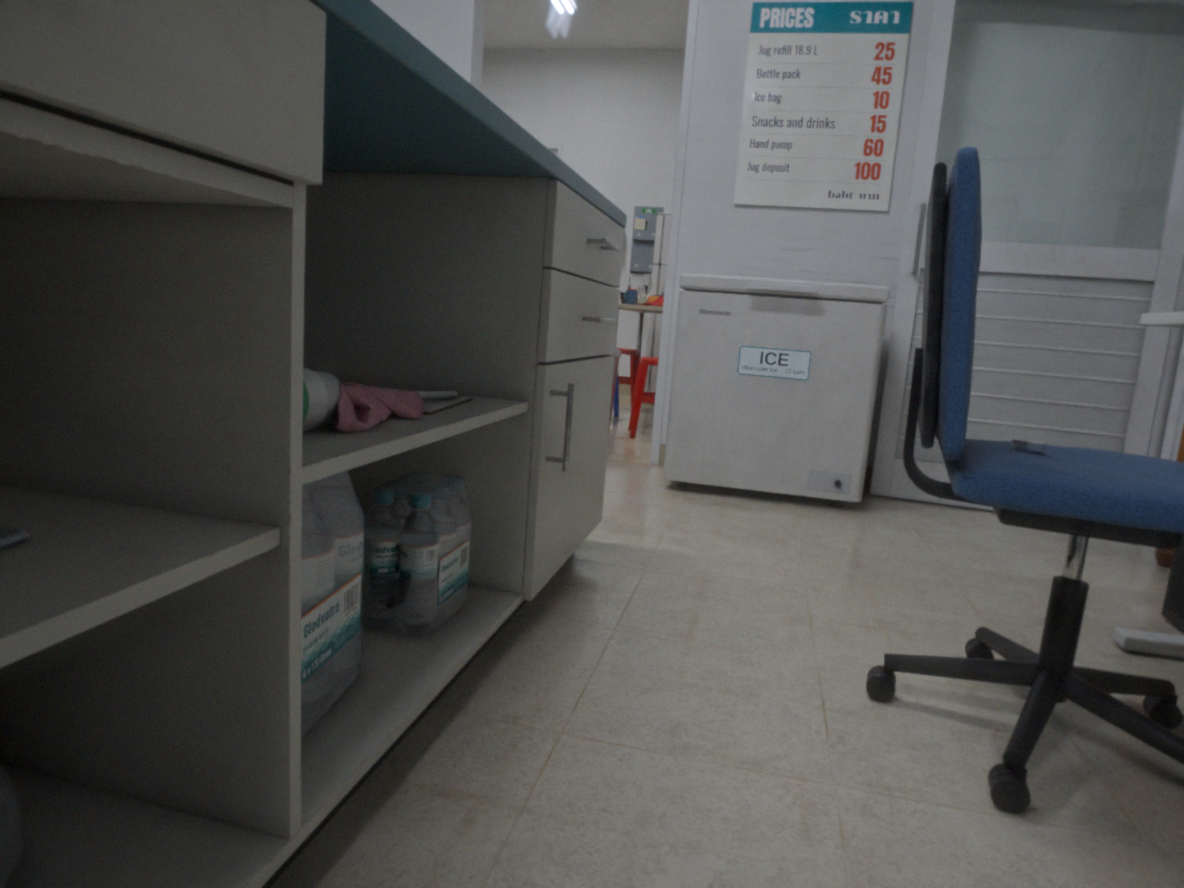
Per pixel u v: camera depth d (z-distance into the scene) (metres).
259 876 0.677
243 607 0.694
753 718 1.212
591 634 1.492
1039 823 0.987
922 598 1.846
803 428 2.699
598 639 1.471
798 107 2.994
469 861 0.846
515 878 0.826
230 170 0.548
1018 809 0.997
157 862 0.677
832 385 2.655
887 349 3.063
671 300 3.224
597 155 6.251
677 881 0.839
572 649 1.418
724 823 0.946
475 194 1.326
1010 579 2.051
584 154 6.273
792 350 2.668
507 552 1.411
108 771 0.763
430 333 1.383
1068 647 1.170
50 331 0.699
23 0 0.366
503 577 1.421
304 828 0.745
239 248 0.642
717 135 3.091
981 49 2.831
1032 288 2.751
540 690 1.252
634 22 5.525
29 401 0.717
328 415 0.878
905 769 1.095
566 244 1.393
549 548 1.512
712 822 0.946
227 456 0.675
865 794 1.027
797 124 3.004
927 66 2.754
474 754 1.055
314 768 0.837
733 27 3.017
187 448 0.683
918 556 2.212
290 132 0.583
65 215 0.677
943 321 1.039
